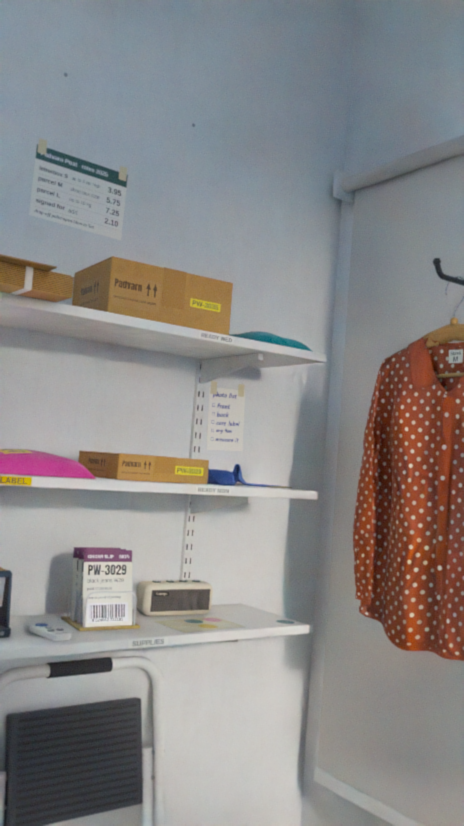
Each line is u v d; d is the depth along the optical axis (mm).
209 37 1856
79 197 1655
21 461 1327
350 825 1857
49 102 1620
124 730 1654
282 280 1979
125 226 1720
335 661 1902
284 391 1979
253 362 1662
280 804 1956
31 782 1519
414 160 1807
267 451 1945
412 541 1603
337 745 1869
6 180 1565
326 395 2062
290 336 1992
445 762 1619
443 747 1626
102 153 1689
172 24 1796
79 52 1661
